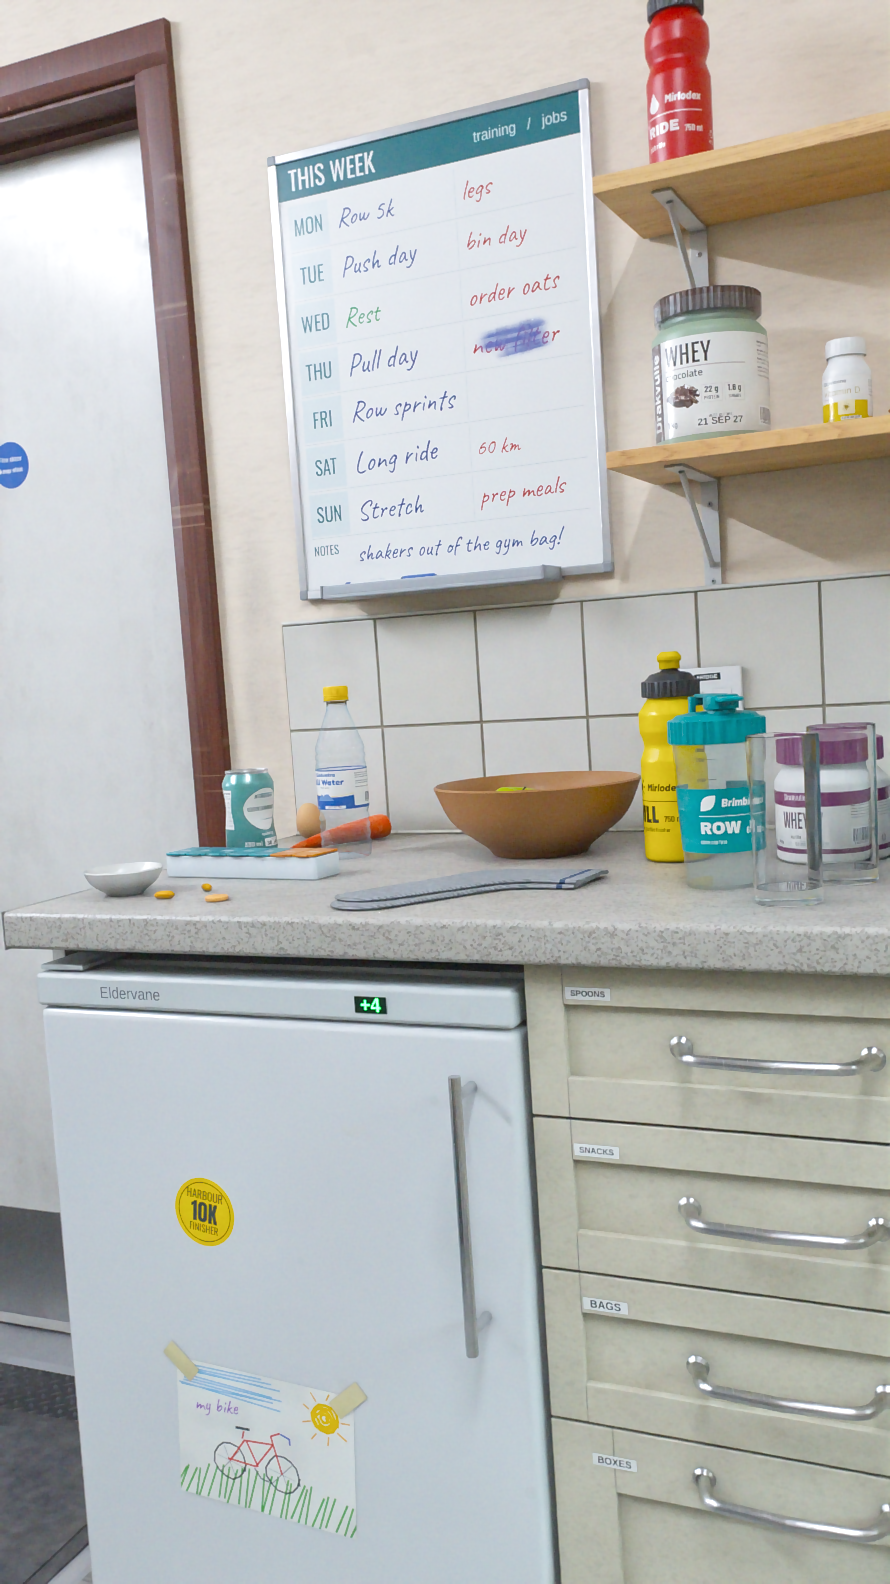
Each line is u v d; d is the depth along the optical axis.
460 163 1.808
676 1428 1.246
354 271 1.887
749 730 1.301
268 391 1.975
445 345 1.844
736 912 1.205
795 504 1.692
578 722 1.829
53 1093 1.489
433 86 1.824
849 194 1.612
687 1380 1.245
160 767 2.254
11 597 2.341
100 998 1.447
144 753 2.264
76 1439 2.124
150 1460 1.489
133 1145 1.452
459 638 1.886
